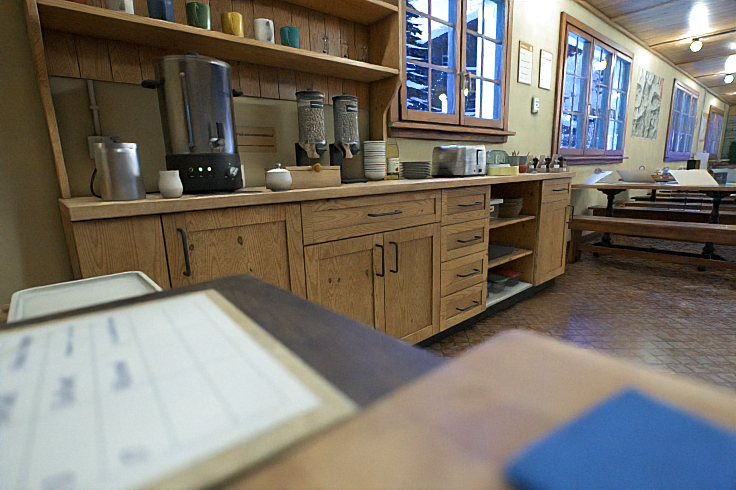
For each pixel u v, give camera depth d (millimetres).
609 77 4409
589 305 2594
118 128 1383
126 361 208
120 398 173
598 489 89
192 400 170
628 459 99
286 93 1784
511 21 2903
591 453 102
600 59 4199
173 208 1043
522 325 2305
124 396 175
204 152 1257
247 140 1703
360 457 111
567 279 3190
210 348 221
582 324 2293
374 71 1858
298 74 1811
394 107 2228
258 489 100
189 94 1211
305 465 108
